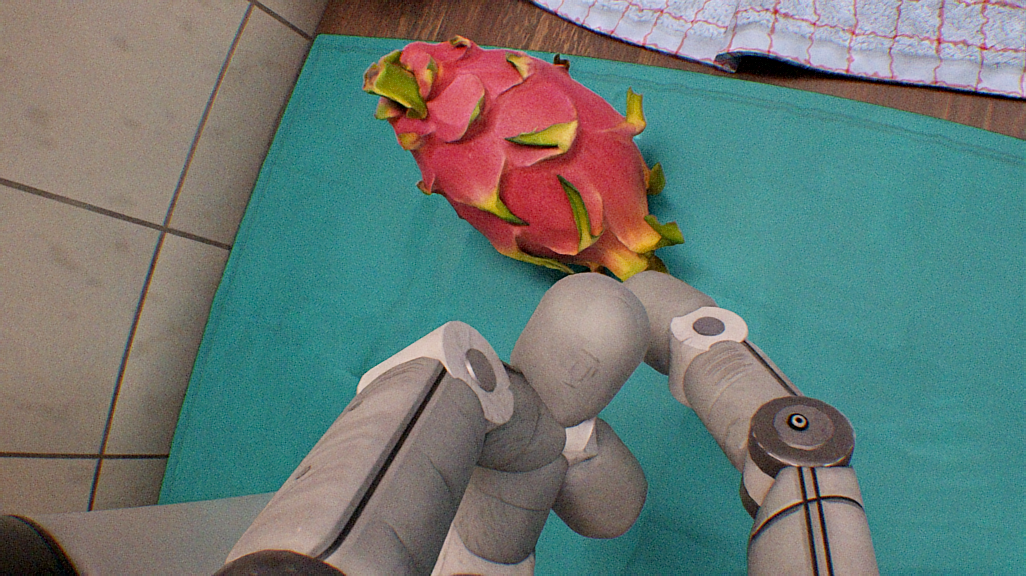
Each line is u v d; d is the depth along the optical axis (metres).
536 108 0.216
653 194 0.253
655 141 0.273
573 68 0.299
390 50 0.360
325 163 0.367
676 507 0.241
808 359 0.229
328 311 0.344
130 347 0.354
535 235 0.232
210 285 0.393
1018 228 0.199
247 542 0.057
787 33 0.237
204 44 0.340
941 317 0.208
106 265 0.328
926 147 0.220
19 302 0.288
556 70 0.234
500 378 0.100
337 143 0.366
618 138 0.228
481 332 0.296
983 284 0.203
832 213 0.234
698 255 0.256
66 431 0.328
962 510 0.193
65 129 0.286
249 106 0.380
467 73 0.217
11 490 0.302
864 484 0.211
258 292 0.375
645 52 0.285
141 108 0.319
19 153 0.268
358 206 0.348
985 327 0.200
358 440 0.068
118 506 0.369
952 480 0.196
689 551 0.234
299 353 0.348
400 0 0.367
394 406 0.075
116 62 0.298
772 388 0.110
